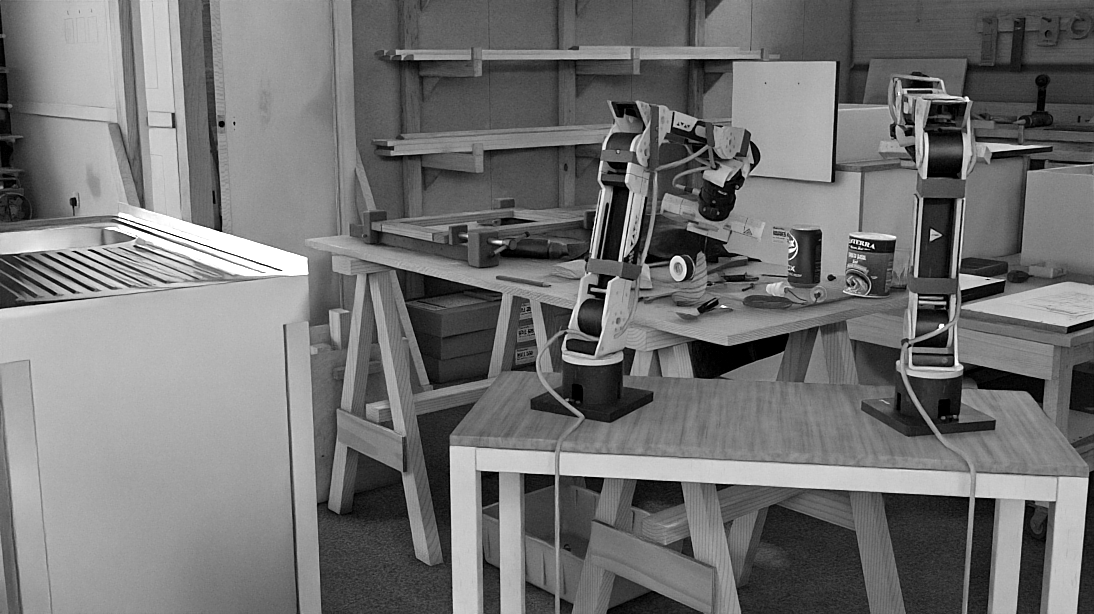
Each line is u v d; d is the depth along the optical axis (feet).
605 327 5.952
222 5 12.054
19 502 5.685
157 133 18.580
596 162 17.662
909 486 5.331
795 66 11.820
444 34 15.661
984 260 12.268
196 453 6.155
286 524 6.520
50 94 22.286
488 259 8.696
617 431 5.693
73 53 21.045
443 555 9.733
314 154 13.959
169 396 6.024
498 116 16.409
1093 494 11.032
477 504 5.725
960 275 11.322
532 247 9.015
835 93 11.504
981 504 10.797
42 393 5.659
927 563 9.539
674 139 6.571
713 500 7.117
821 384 6.501
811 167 11.825
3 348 5.526
